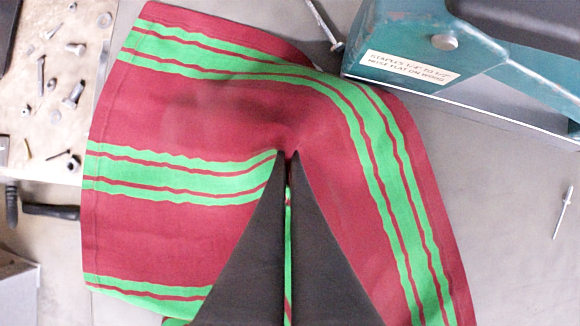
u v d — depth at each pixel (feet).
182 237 0.701
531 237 0.720
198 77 0.715
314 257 0.397
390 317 0.689
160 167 0.703
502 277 0.716
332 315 0.333
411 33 0.420
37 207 4.281
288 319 0.590
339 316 0.331
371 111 0.628
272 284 0.368
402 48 0.472
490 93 0.654
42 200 4.418
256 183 0.635
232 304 0.344
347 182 0.659
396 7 0.399
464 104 0.653
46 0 1.675
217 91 0.654
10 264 4.338
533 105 0.654
